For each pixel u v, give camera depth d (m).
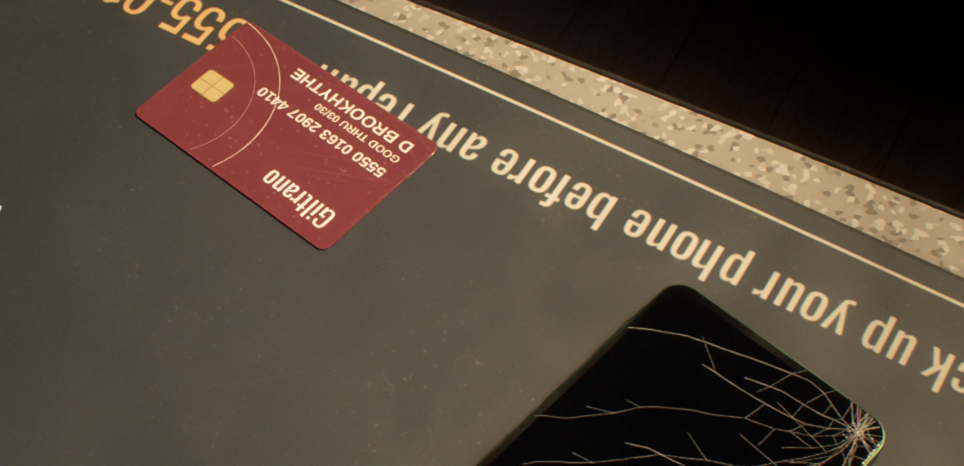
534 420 0.431
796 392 0.429
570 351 0.453
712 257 0.468
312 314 0.470
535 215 0.483
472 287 0.470
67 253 0.492
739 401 0.429
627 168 0.490
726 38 1.738
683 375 0.435
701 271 0.465
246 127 0.514
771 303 0.456
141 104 0.525
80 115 0.525
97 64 0.538
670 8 1.772
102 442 0.451
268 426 0.449
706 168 0.487
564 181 0.490
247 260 0.484
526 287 0.468
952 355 0.439
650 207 0.481
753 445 0.420
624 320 0.458
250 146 0.509
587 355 0.452
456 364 0.455
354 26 0.537
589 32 1.762
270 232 0.489
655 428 0.426
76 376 0.465
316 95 0.519
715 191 0.482
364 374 0.456
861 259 0.462
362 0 0.548
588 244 0.475
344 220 0.488
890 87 1.675
